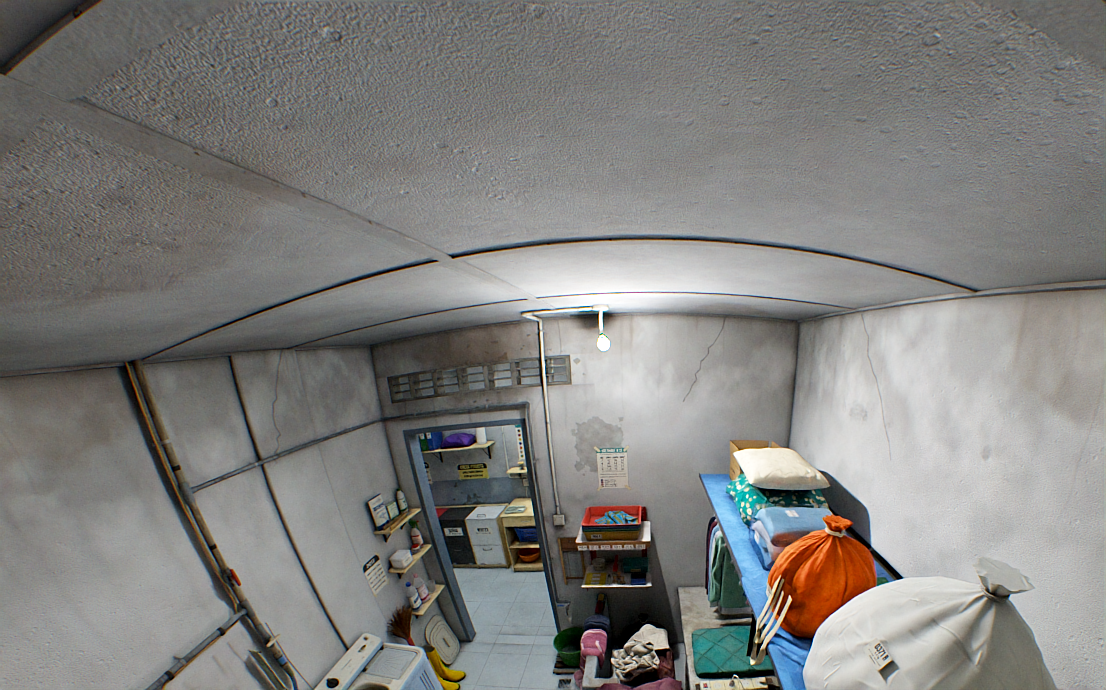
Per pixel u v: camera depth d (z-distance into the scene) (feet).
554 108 0.812
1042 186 0.823
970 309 2.696
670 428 7.918
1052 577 2.139
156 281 0.978
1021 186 0.878
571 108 0.823
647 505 8.746
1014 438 2.469
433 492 14.259
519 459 13.909
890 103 0.682
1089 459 1.784
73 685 1.412
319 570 5.305
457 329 6.459
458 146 0.928
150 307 1.190
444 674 8.930
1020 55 0.375
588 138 1.020
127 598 2.057
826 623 2.694
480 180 1.226
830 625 2.611
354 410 6.228
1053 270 1.524
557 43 0.535
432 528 8.686
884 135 0.851
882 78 0.589
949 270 2.165
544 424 7.688
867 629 2.165
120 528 2.015
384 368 6.701
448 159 0.998
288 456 4.549
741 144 1.067
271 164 0.660
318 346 4.859
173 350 2.129
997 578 1.776
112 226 0.520
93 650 1.645
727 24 0.491
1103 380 1.584
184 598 2.768
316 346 4.801
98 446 1.745
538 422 7.657
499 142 0.960
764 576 4.426
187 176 0.524
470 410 7.388
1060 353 1.880
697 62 0.631
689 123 0.942
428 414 7.179
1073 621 1.921
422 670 6.186
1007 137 0.656
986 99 0.543
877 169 1.090
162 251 0.794
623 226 2.065
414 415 7.125
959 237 1.547
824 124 0.864
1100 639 1.682
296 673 4.555
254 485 3.955
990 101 0.544
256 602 3.938
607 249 2.571
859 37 0.470
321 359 5.095
